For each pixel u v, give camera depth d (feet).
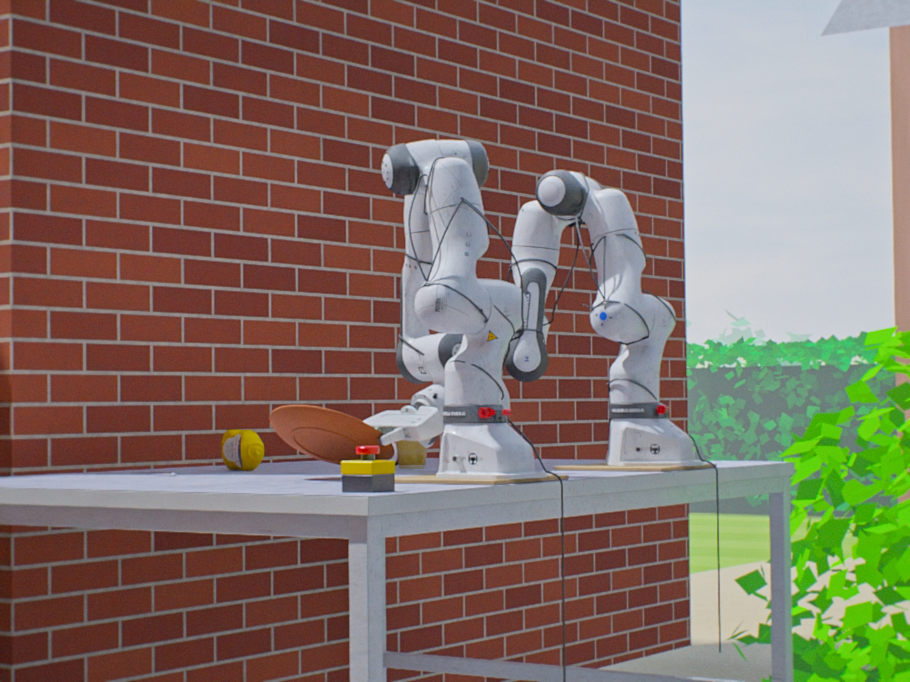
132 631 14.516
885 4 34.272
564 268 20.073
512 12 19.353
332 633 16.581
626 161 21.276
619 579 20.869
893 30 34.463
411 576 17.594
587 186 13.455
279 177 16.152
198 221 15.278
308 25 16.544
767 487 14.205
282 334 16.125
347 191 16.945
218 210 15.485
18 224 13.665
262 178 15.963
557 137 20.030
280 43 16.215
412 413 12.030
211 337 15.369
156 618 14.740
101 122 14.395
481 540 18.594
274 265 16.062
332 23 16.832
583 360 20.350
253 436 13.775
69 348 14.050
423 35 18.010
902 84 34.336
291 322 16.231
